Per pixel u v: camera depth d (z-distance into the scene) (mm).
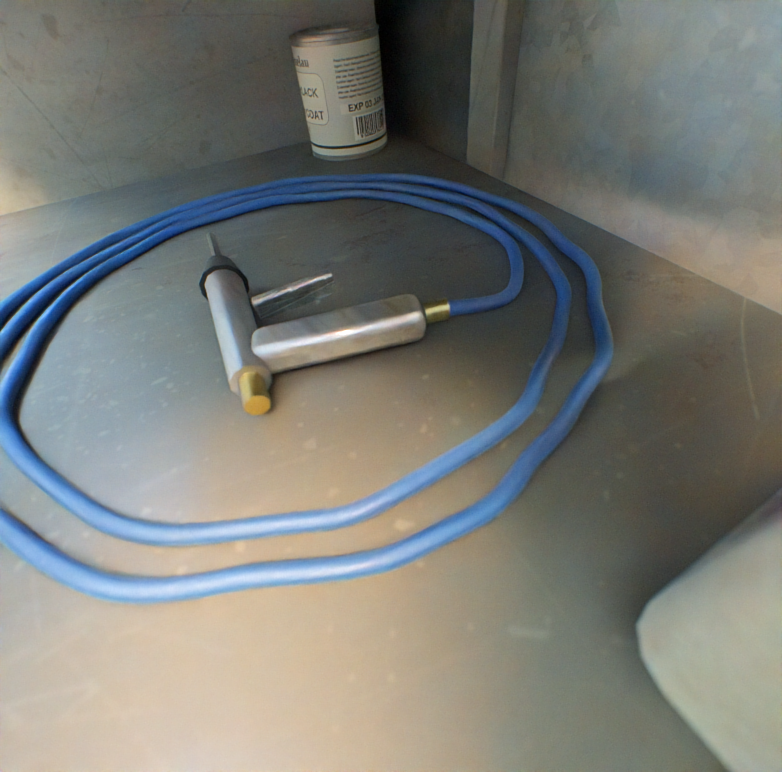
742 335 253
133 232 434
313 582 170
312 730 141
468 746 134
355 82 482
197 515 202
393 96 720
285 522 184
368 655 155
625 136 381
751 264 330
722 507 181
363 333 245
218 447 230
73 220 482
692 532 174
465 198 406
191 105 537
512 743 134
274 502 203
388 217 412
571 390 227
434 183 447
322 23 542
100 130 514
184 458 227
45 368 293
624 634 152
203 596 170
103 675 158
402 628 160
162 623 169
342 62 465
